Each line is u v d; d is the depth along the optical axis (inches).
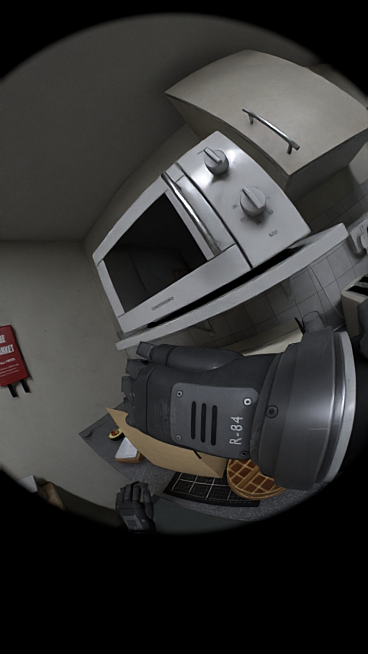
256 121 8.56
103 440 14.34
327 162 7.76
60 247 38.30
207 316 9.38
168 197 10.62
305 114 5.61
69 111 11.25
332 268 14.81
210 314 9.27
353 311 8.91
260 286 7.62
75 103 10.49
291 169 8.25
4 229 20.93
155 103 16.92
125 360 37.57
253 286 7.82
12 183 14.94
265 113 7.80
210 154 7.39
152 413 2.27
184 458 6.34
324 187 13.85
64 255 38.47
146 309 12.64
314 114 5.03
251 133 9.18
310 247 5.97
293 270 6.60
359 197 10.11
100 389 27.42
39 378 18.41
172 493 3.94
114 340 38.65
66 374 23.67
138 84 11.90
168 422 2.00
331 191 13.28
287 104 6.16
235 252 8.68
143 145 26.02
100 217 40.10
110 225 37.74
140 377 2.90
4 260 22.10
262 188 7.32
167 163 27.45
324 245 5.51
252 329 22.07
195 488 4.25
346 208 12.11
